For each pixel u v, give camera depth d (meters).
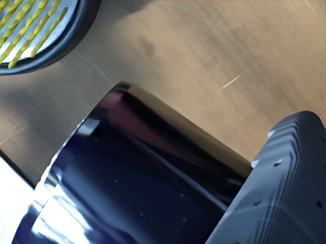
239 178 0.138
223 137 0.249
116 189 0.127
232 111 0.246
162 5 0.237
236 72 0.243
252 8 0.237
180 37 0.240
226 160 0.141
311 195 0.116
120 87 0.146
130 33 0.239
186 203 0.131
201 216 0.131
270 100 0.245
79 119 0.247
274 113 0.247
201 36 0.240
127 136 0.133
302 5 0.237
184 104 0.246
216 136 0.249
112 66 0.242
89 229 0.126
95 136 0.130
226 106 0.246
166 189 0.130
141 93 0.148
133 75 0.243
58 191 0.126
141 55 0.241
